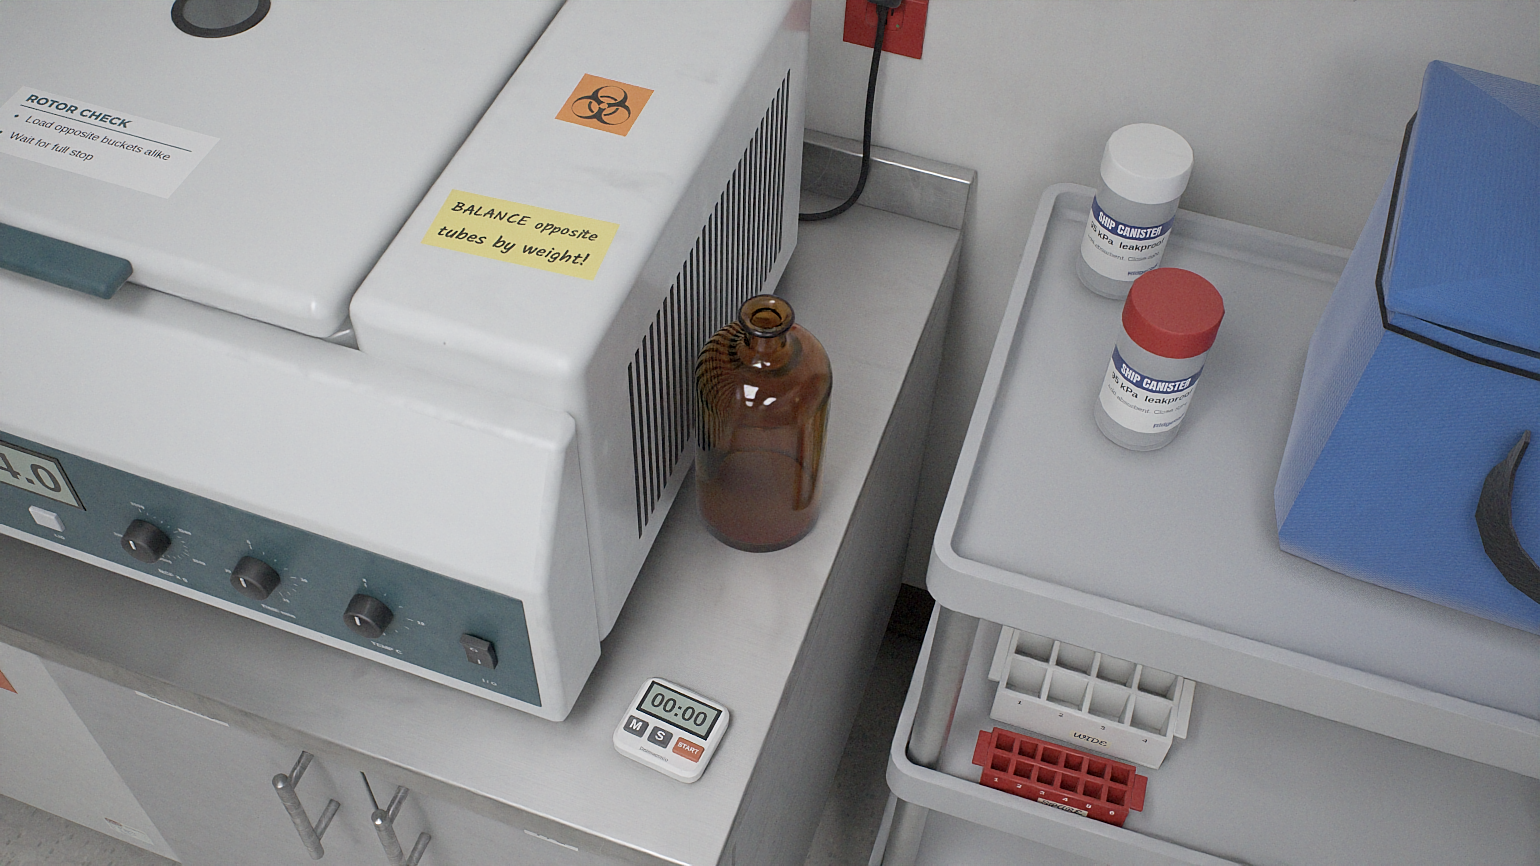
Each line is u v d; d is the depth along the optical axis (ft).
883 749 6.177
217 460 3.084
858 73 4.396
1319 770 4.371
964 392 5.279
